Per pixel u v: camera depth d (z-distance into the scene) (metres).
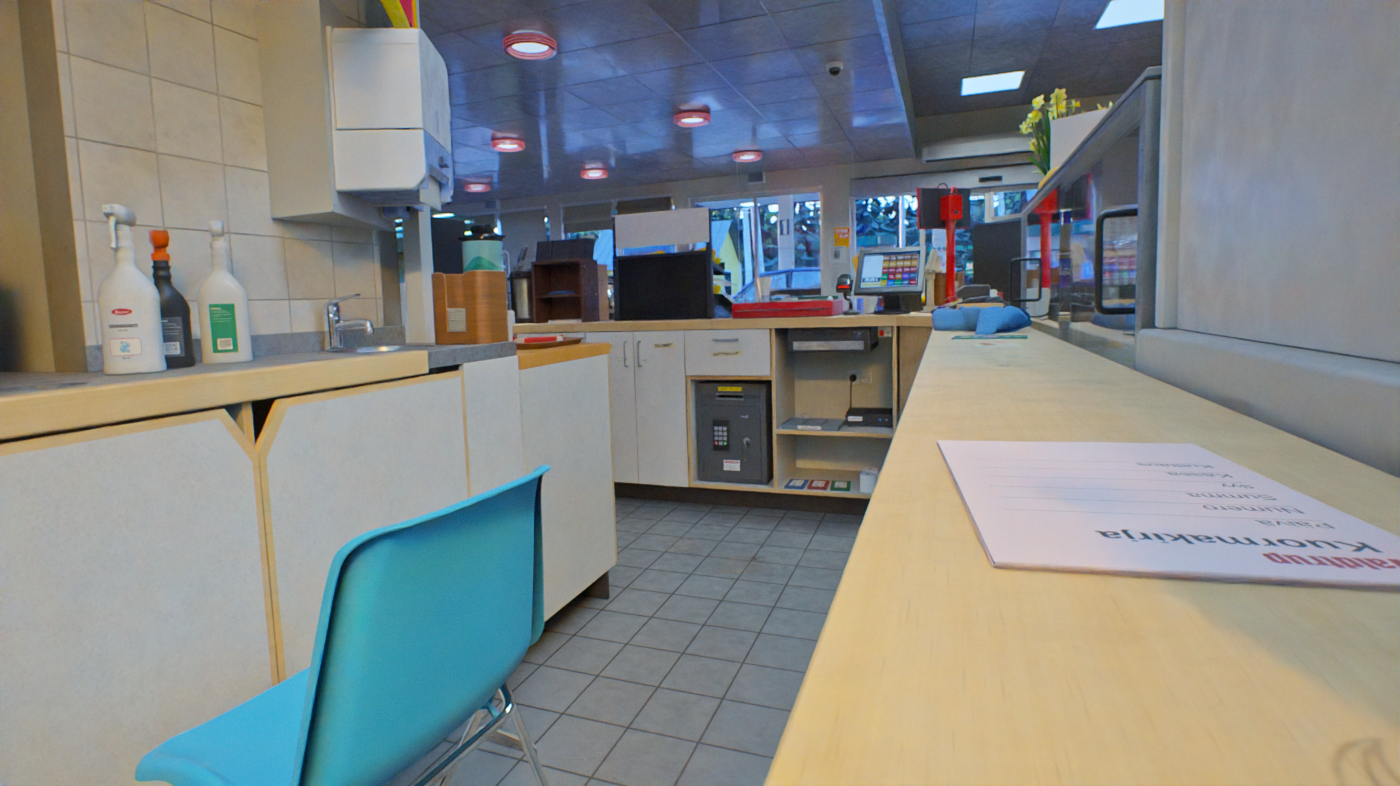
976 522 0.281
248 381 1.230
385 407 1.543
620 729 1.767
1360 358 0.439
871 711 0.160
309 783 0.768
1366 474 0.336
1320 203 0.487
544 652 2.177
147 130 1.470
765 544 3.081
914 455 0.414
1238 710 0.154
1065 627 0.196
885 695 0.166
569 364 2.297
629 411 3.751
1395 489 0.311
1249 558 0.232
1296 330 0.520
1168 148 0.781
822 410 3.863
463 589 0.895
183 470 1.127
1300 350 0.503
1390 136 0.409
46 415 0.949
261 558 1.258
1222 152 0.660
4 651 0.908
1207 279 0.698
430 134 1.766
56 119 1.335
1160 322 0.802
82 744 0.992
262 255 1.724
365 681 0.779
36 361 1.433
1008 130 7.847
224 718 1.035
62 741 0.969
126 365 1.255
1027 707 0.159
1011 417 0.525
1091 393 0.630
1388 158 0.411
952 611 0.209
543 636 2.285
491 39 4.161
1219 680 0.166
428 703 0.875
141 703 1.067
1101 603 0.210
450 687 0.910
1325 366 0.422
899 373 3.452
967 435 0.465
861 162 8.459
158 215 1.492
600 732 1.757
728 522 3.407
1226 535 0.255
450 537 0.848
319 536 1.377
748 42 4.372
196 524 1.147
